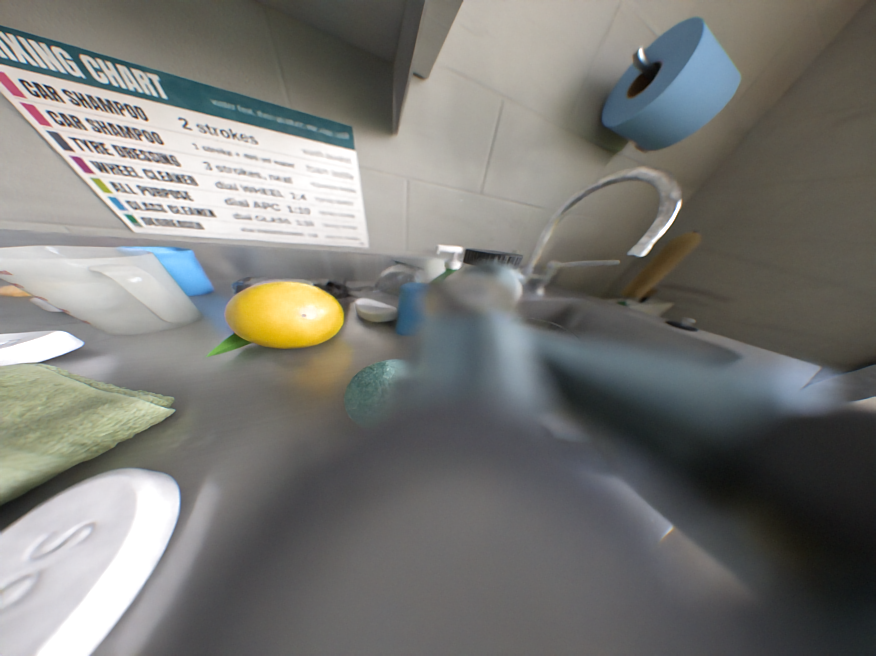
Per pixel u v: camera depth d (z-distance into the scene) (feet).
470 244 1.898
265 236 1.311
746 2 1.296
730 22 1.344
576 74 1.268
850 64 1.609
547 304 1.938
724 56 1.081
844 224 1.702
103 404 0.388
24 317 0.738
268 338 0.585
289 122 1.011
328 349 0.764
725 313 2.336
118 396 0.407
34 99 0.767
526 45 1.108
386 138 1.186
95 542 0.242
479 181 1.528
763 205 2.032
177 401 0.495
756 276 2.119
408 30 0.734
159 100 0.853
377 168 1.271
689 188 2.356
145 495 0.282
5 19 0.671
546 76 1.227
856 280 1.687
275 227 1.295
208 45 0.816
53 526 0.246
